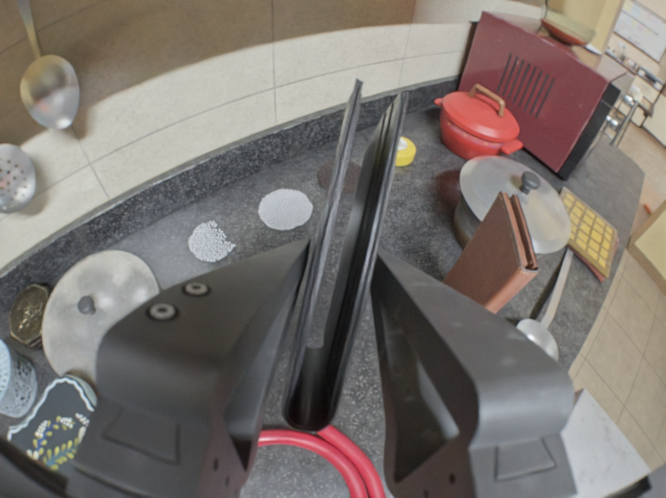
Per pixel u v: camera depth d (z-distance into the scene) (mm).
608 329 1302
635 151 2680
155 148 404
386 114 109
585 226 518
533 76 543
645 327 1302
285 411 89
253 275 69
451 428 69
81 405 223
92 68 266
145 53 300
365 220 103
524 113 610
